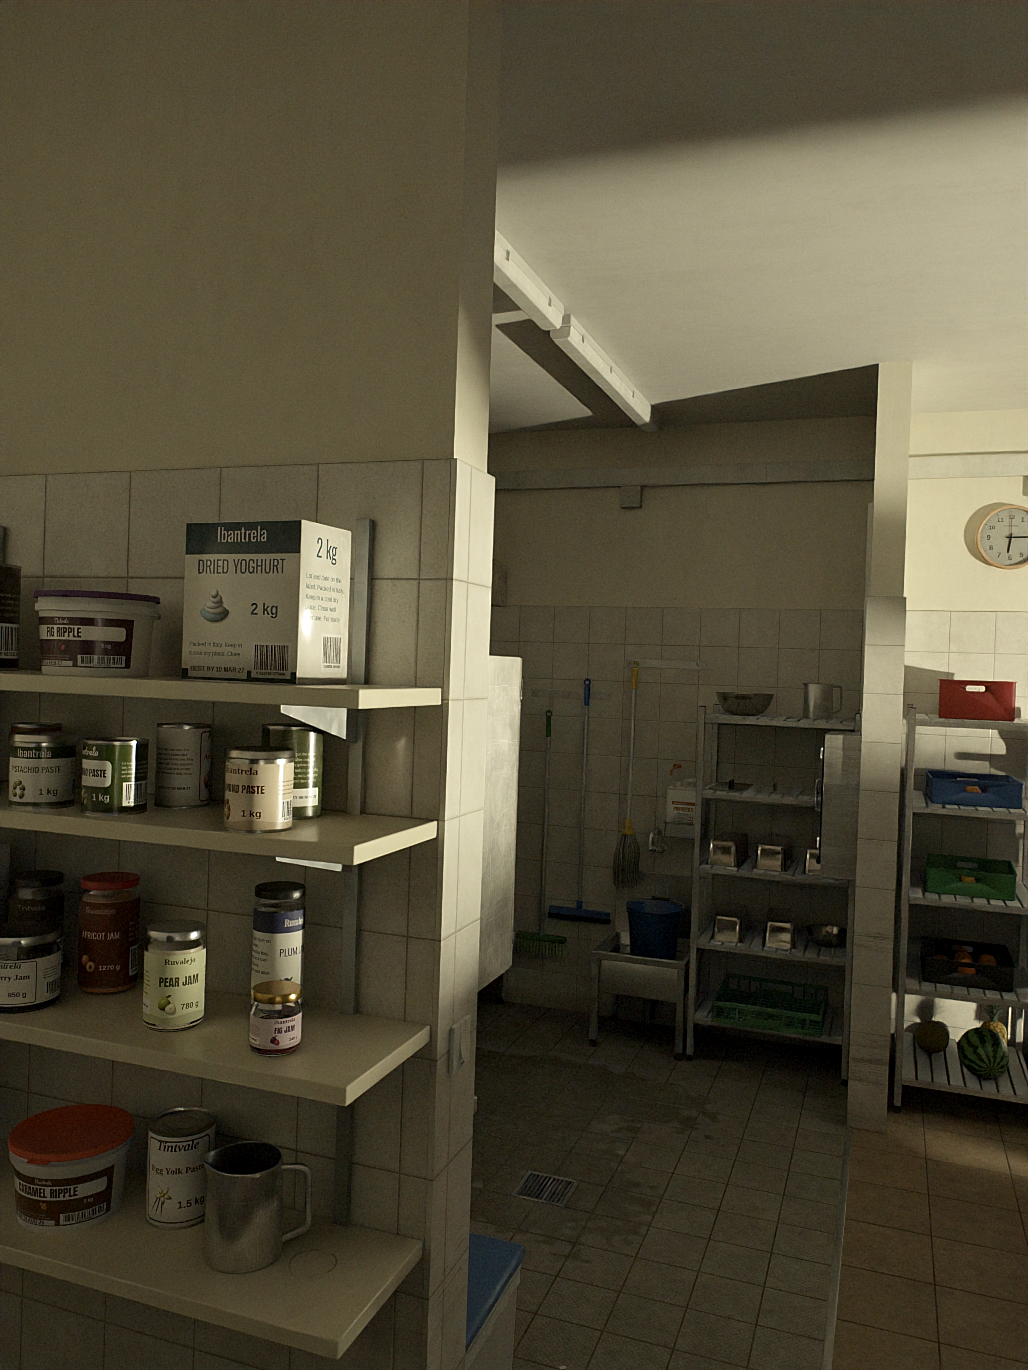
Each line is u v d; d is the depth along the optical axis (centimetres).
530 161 268.7
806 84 229.4
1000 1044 446.3
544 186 282.3
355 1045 162.9
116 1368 195.7
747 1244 341.0
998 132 246.7
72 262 200.9
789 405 501.7
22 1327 203.3
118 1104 195.5
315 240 182.7
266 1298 156.5
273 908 173.4
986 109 236.9
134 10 195.9
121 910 182.9
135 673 175.4
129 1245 169.2
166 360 193.4
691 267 335.2
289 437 184.5
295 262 184.1
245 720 186.1
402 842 160.7
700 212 295.0
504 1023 544.2
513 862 221.5
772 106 238.8
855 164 264.4
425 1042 171.6
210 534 163.7
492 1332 213.1
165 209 193.5
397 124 177.3
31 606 202.7
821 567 524.0
